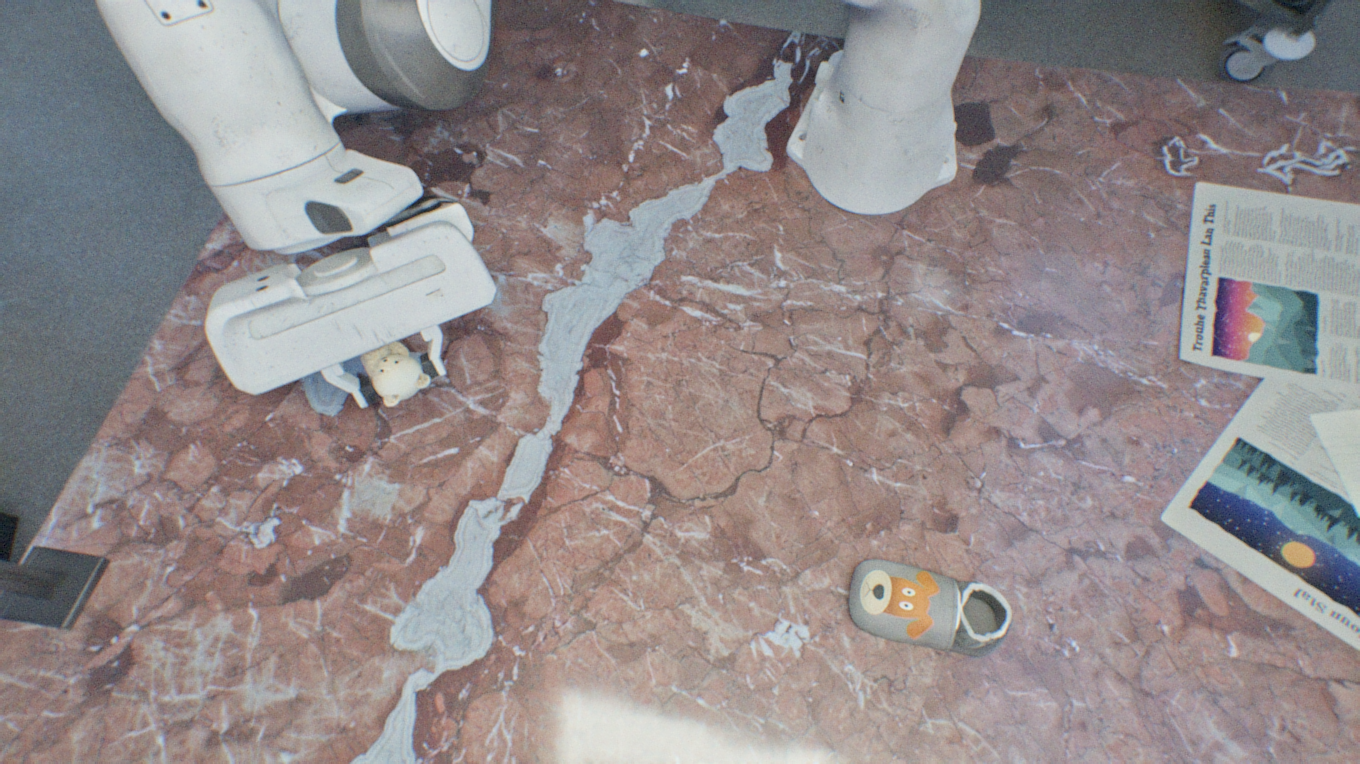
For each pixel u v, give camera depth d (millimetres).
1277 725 763
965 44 795
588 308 923
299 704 773
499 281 937
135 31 545
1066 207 965
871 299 924
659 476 848
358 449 863
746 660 780
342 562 819
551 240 957
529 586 808
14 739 770
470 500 841
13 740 770
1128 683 774
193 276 940
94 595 813
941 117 889
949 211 966
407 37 568
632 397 882
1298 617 796
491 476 850
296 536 830
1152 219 957
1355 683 777
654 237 957
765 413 873
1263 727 763
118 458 862
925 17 722
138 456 863
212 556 824
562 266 944
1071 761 750
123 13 542
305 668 784
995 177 982
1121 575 809
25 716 777
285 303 645
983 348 900
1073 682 774
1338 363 887
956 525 827
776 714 763
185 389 890
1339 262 931
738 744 754
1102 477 845
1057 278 931
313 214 591
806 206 971
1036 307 917
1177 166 982
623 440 863
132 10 540
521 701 769
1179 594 803
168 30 543
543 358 900
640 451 859
